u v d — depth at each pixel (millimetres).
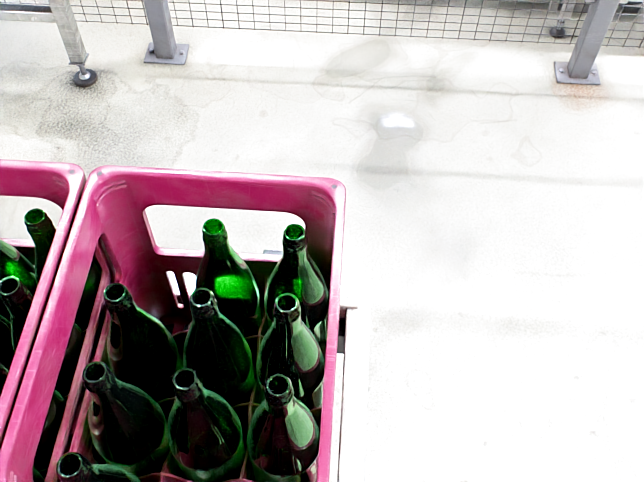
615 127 2233
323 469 645
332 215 830
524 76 2362
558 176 2124
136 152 2186
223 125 2247
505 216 2043
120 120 2261
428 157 2168
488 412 1717
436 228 2021
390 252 1976
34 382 699
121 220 903
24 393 687
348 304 1100
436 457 1657
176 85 2348
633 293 1899
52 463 819
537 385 1755
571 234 2007
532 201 2072
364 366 1051
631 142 2197
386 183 2113
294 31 2312
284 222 2035
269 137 2217
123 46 2456
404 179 2121
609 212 2049
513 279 1925
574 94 2314
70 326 784
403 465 1648
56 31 2502
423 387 1754
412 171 2138
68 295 773
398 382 1762
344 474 963
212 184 842
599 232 2010
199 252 980
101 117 2269
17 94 2329
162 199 874
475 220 2036
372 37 2475
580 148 2185
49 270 765
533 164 2150
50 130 2239
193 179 838
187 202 875
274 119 2260
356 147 2192
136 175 840
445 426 1699
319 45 2453
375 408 1725
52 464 819
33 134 2230
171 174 838
